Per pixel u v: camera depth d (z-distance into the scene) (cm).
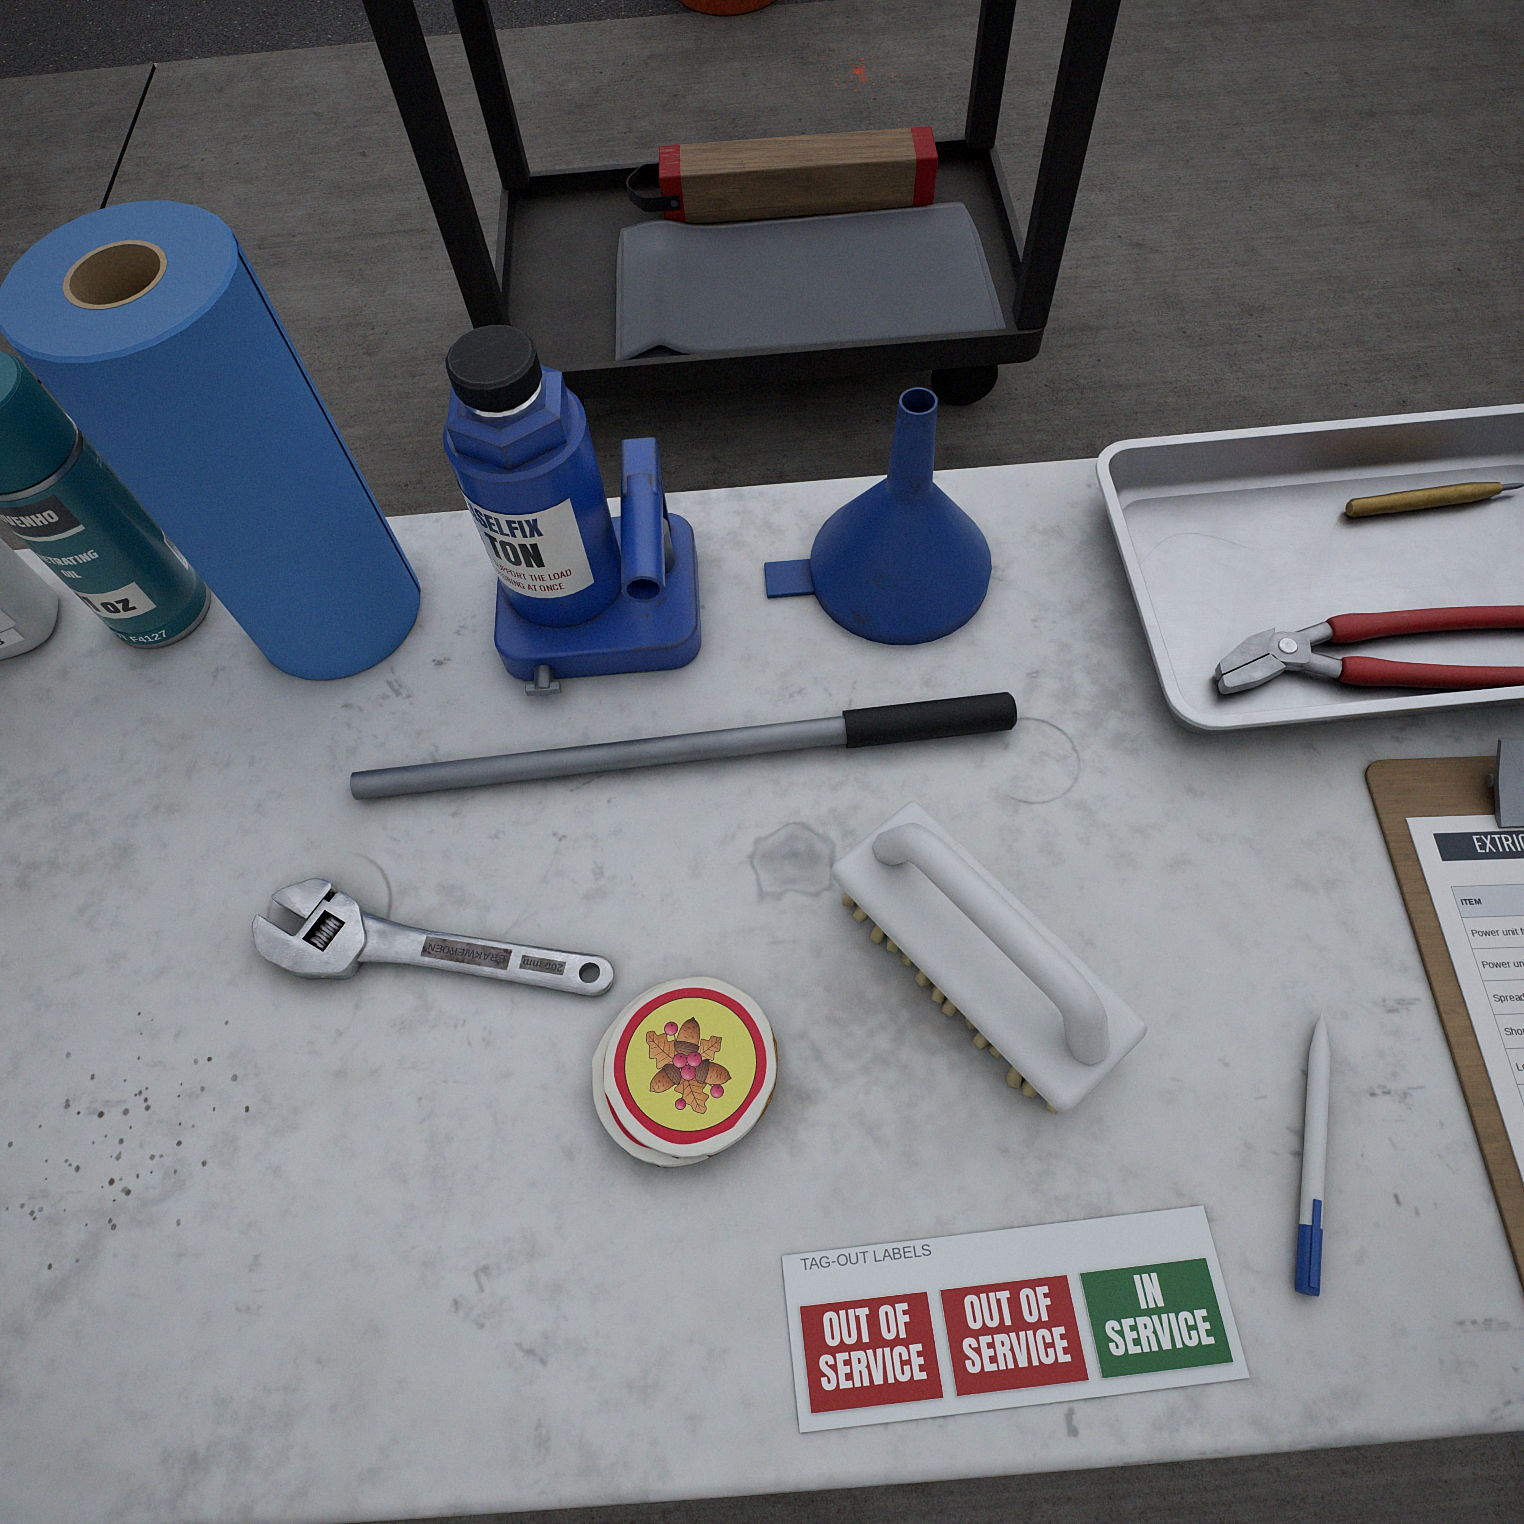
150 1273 53.0
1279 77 218.4
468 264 142.6
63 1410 50.3
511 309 172.2
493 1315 51.5
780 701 67.0
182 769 66.7
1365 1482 106.8
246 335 49.8
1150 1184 52.9
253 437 52.6
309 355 191.9
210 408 50.0
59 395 48.7
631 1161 54.5
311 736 67.4
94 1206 54.6
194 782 66.2
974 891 50.7
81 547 62.2
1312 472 72.7
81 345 46.3
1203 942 58.5
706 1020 55.2
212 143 224.4
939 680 67.2
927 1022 57.2
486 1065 57.2
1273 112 212.9
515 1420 49.3
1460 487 70.4
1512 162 202.6
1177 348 182.8
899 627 67.3
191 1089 57.2
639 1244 52.7
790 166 172.1
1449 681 63.7
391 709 68.0
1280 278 189.9
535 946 59.3
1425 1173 52.5
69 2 255.5
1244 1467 107.9
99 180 220.3
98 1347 51.5
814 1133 54.8
